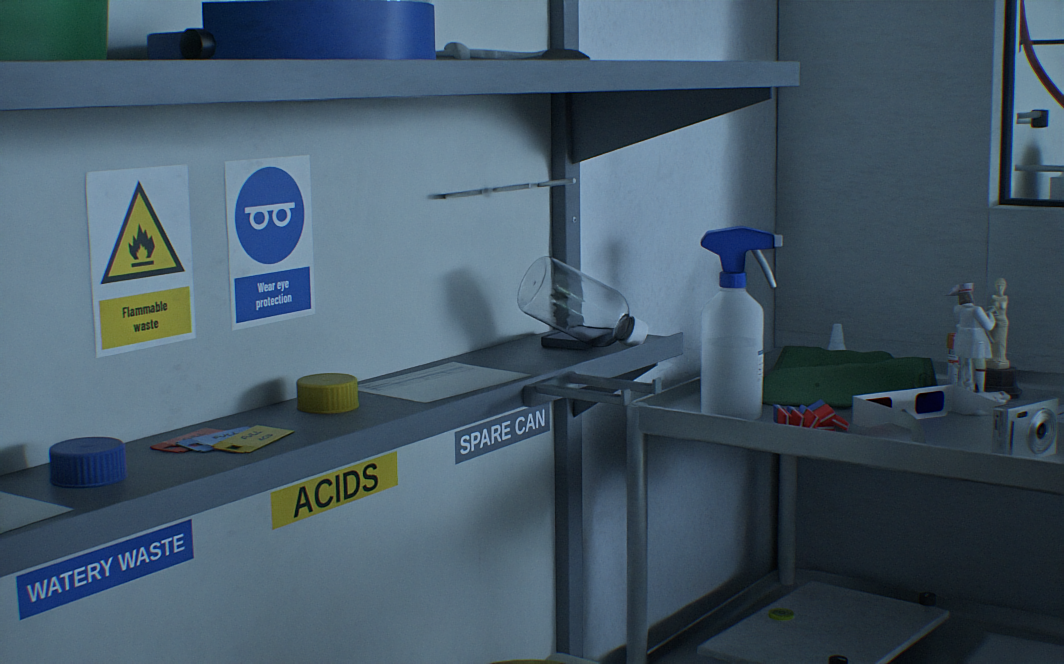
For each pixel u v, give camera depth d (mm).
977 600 1945
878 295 1971
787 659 1686
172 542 1159
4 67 684
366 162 1312
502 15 1461
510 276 1510
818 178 2000
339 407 1201
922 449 1453
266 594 1252
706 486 1946
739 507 2034
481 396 1239
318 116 1256
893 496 1998
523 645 1587
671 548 1880
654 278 1785
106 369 1091
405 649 1417
